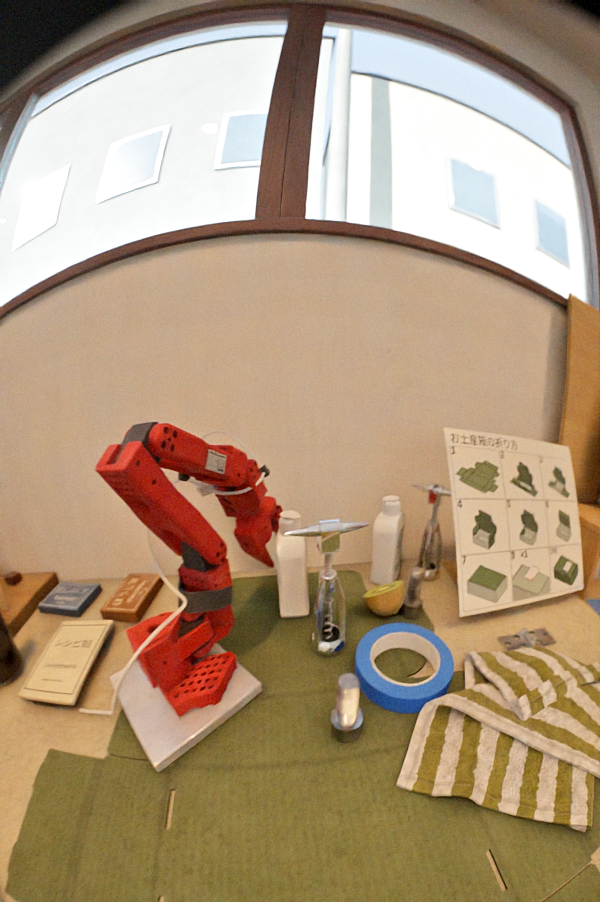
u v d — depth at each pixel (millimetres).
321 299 390
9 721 176
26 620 334
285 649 362
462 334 446
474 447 410
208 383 406
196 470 249
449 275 400
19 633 298
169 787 192
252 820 183
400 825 186
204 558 280
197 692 256
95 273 274
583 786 173
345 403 462
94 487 415
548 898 107
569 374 461
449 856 159
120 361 353
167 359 375
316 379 439
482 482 409
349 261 371
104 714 239
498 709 255
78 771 171
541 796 180
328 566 328
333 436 479
